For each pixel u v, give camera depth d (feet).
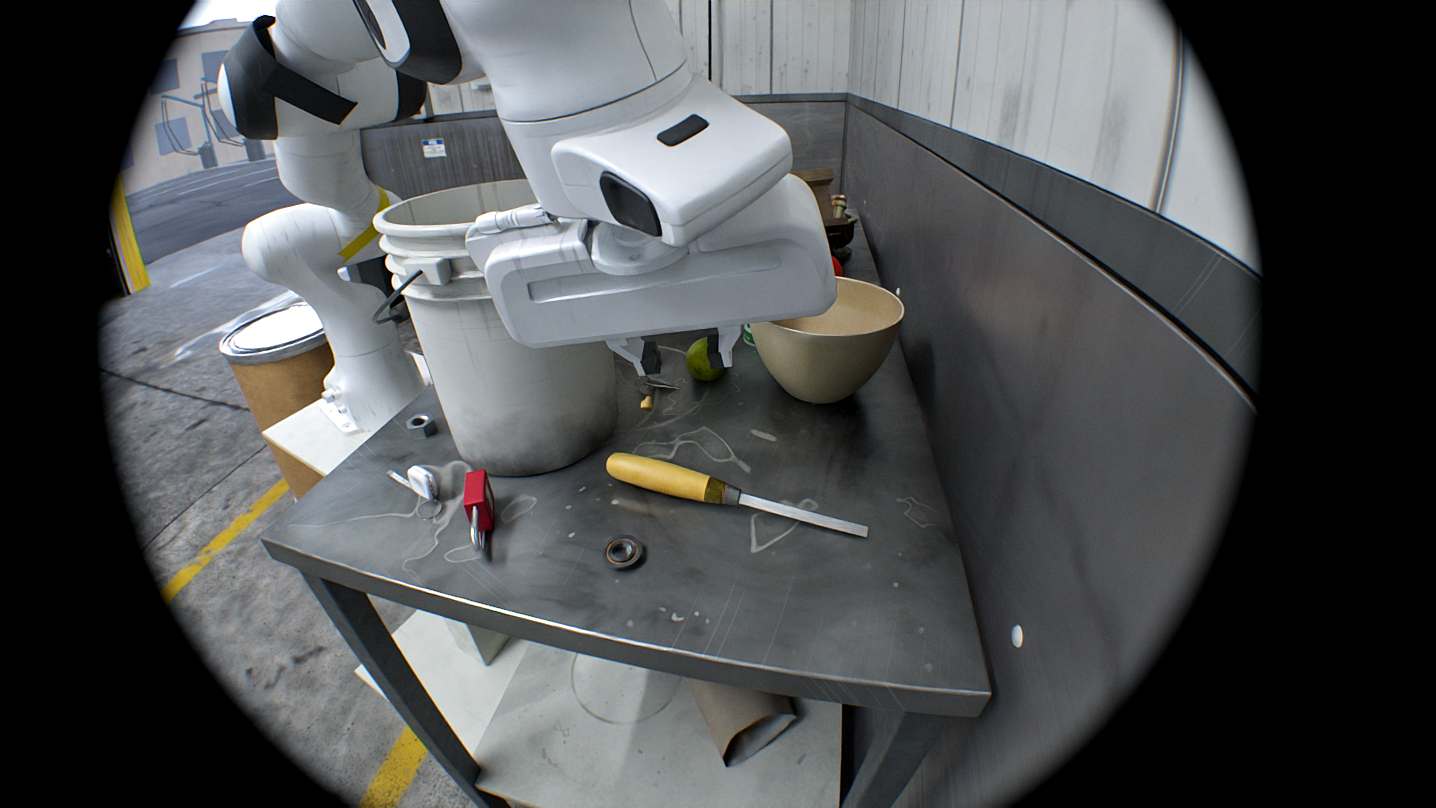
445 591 1.310
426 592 1.311
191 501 5.547
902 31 2.835
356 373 2.652
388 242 1.454
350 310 2.512
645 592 1.299
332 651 3.942
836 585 1.285
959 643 1.105
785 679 1.102
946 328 1.804
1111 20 0.746
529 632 1.265
